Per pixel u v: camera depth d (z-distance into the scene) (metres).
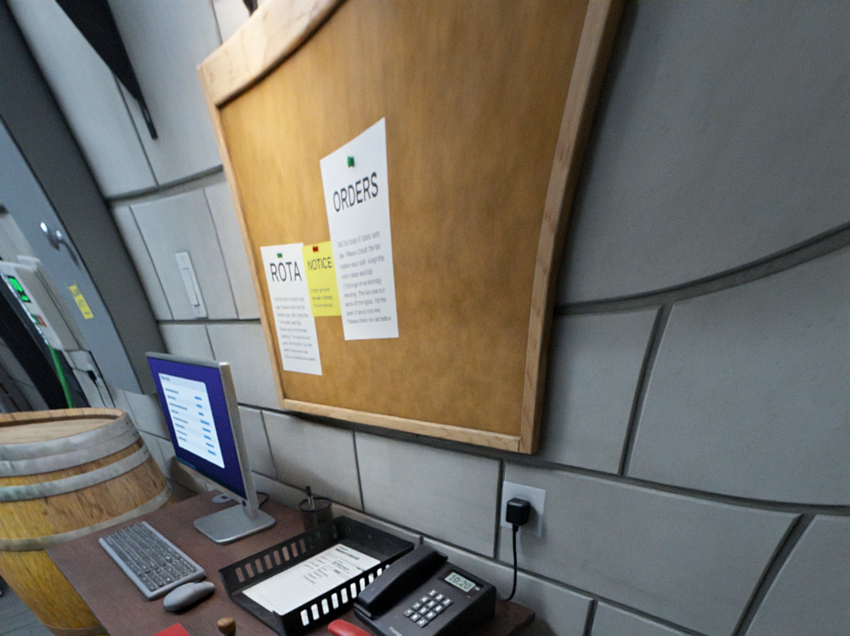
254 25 0.777
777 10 0.476
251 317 1.102
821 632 0.579
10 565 1.626
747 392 0.522
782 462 0.528
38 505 1.511
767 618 0.607
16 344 3.165
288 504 1.417
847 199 0.466
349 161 0.720
